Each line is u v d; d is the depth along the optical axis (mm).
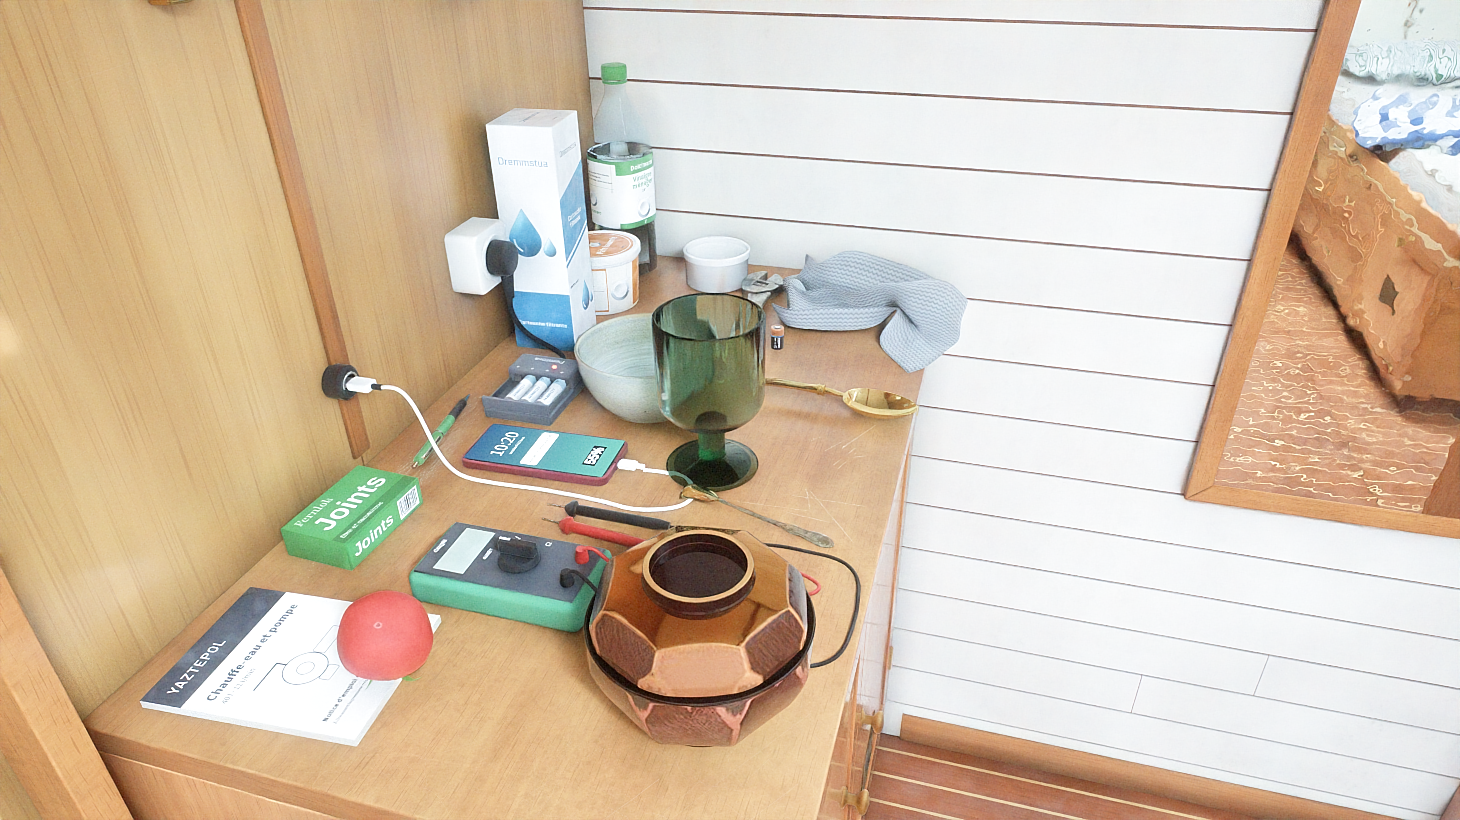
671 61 1230
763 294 1223
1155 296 1206
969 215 1221
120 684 672
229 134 700
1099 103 1116
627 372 1034
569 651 695
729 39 1196
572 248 1066
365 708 642
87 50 585
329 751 620
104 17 593
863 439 940
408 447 937
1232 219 1135
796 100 1210
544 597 703
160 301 661
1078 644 1515
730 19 1183
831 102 1199
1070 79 1108
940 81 1150
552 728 634
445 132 967
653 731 571
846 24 1148
